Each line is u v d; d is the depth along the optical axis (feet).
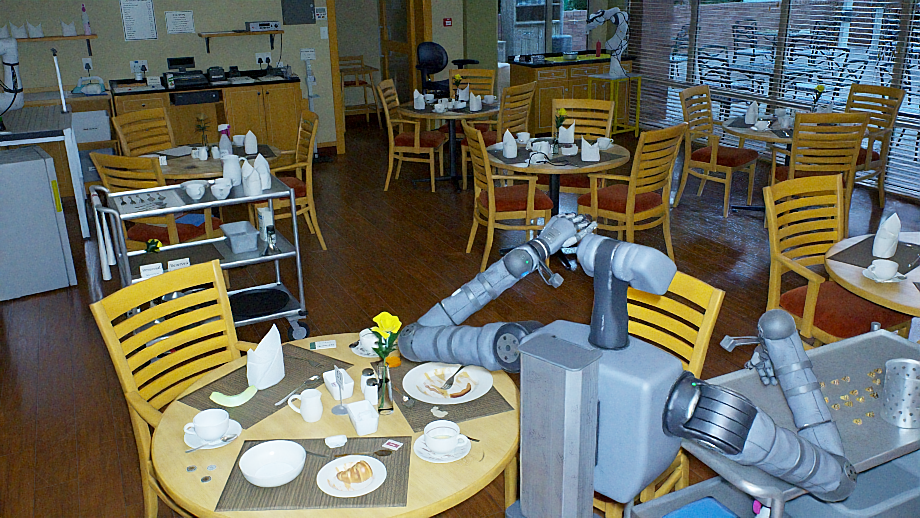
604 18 29.217
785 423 6.400
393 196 23.400
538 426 4.679
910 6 21.394
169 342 8.815
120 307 8.318
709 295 8.134
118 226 12.128
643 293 8.860
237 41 26.342
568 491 4.682
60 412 12.158
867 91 21.207
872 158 20.546
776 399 6.754
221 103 25.384
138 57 25.185
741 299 15.725
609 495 4.909
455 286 16.667
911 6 21.411
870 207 21.408
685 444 5.772
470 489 6.349
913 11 21.106
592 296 16.017
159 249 13.887
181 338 8.932
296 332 14.126
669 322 8.595
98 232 12.222
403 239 19.645
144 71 25.295
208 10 25.674
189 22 25.522
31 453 11.125
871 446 6.073
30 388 12.888
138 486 10.357
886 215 20.709
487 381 7.803
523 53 50.311
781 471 4.811
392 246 19.163
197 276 9.063
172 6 25.180
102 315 8.094
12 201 15.925
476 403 7.555
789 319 5.407
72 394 12.675
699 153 21.029
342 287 16.740
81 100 23.225
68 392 12.739
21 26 23.149
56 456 11.043
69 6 23.952
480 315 15.249
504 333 5.533
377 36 34.474
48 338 14.660
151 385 8.576
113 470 10.704
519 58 30.193
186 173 16.555
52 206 16.381
